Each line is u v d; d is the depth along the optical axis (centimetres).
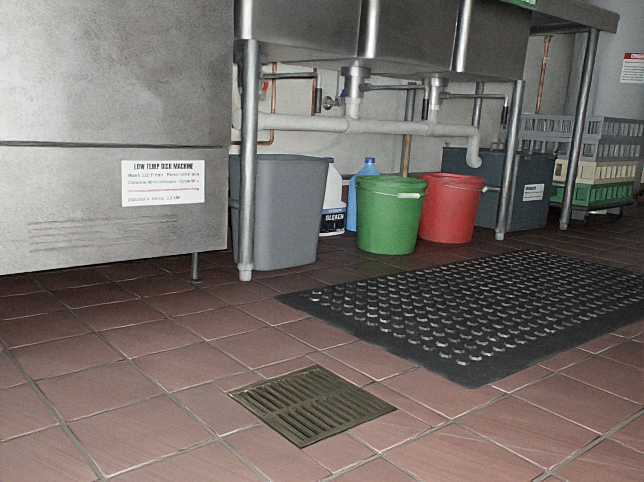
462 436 85.1
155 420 84.6
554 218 299.4
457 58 197.9
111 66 119.8
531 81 337.2
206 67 133.3
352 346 116.0
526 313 141.5
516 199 248.8
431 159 294.1
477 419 90.3
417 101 278.7
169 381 96.8
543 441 85.2
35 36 110.0
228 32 135.1
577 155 257.9
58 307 128.7
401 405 93.2
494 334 125.9
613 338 129.6
